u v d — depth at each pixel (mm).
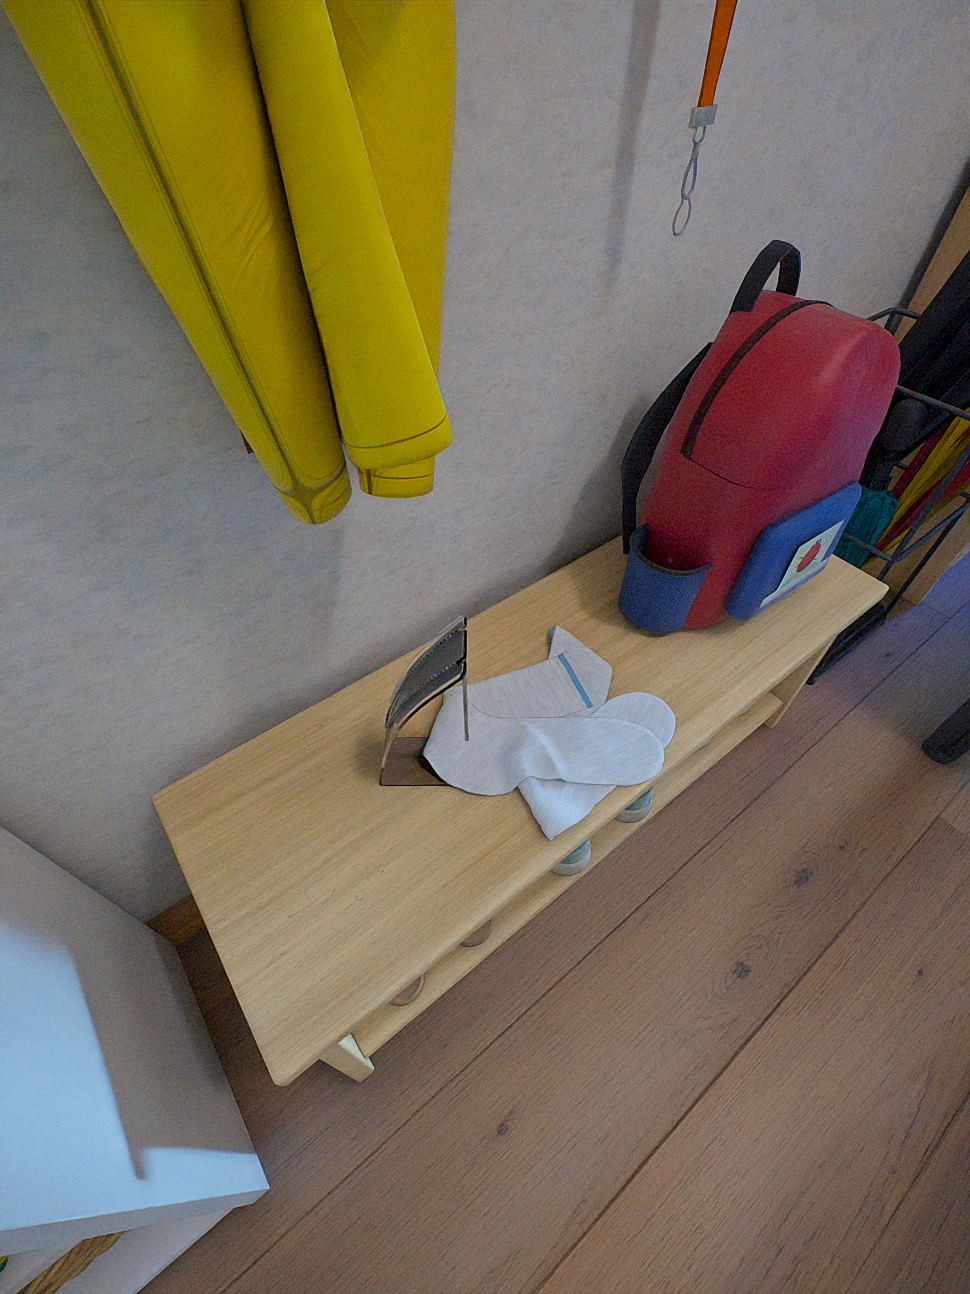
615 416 660
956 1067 650
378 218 246
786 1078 644
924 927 744
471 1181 591
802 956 723
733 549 576
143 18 183
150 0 183
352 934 461
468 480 578
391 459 307
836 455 537
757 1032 672
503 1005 690
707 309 645
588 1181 590
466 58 358
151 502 404
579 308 532
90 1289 492
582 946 731
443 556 624
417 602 644
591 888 776
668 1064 653
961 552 1094
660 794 787
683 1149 606
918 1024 677
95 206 297
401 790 541
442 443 304
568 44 389
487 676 626
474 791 535
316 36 209
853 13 520
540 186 438
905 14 559
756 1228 568
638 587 624
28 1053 344
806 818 839
